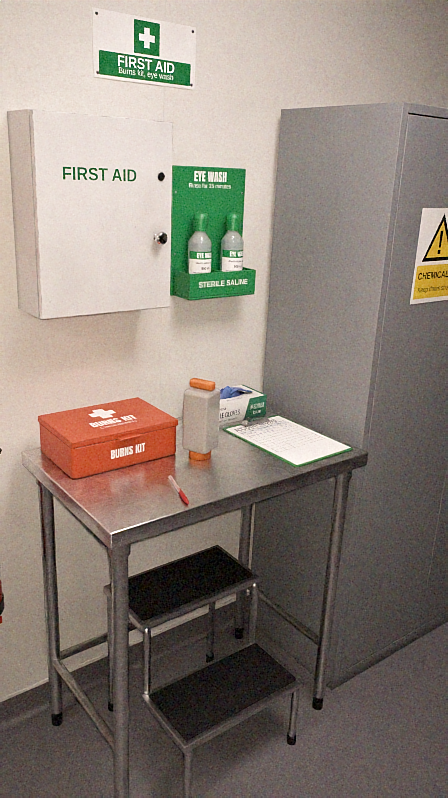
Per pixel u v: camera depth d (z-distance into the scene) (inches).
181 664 90.31
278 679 75.95
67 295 62.40
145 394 78.23
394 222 67.74
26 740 77.36
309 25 77.33
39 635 78.93
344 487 73.38
